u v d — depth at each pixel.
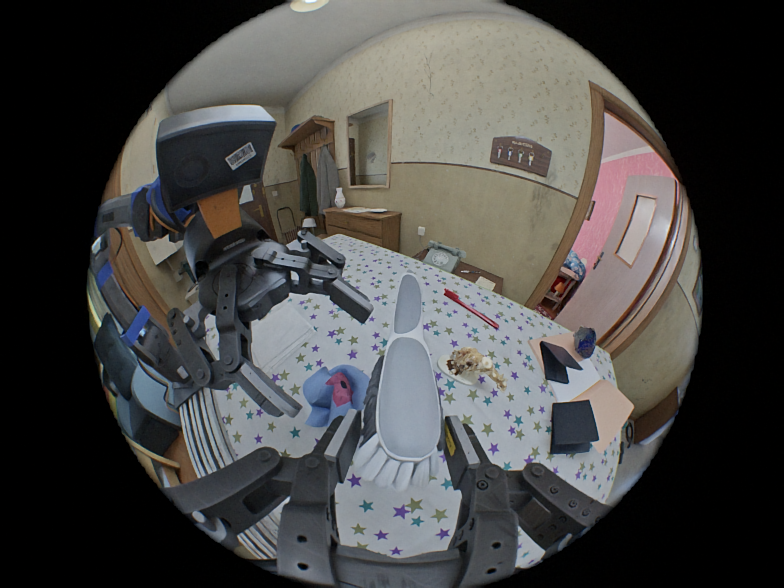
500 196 0.671
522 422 0.187
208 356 0.053
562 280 1.633
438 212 0.955
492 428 0.192
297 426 0.187
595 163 0.233
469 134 0.567
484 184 0.689
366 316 0.116
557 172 0.409
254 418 0.174
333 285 0.111
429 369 0.091
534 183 0.519
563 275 1.572
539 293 0.759
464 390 0.257
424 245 1.160
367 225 1.074
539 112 0.280
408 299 0.161
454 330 0.377
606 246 0.711
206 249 0.059
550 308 1.711
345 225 1.222
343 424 0.059
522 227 0.678
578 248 1.632
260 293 0.081
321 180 1.242
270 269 0.093
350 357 0.311
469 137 0.578
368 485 0.129
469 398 0.243
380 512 0.093
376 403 0.073
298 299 0.442
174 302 0.362
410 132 0.729
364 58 0.418
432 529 0.065
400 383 0.076
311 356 0.302
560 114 0.215
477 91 0.376
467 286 0.528
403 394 0.069
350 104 0.759
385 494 0.118
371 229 1.071
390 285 0.515
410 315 0.149
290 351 0.302
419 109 0.601
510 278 0.865
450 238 1.002
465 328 0.381
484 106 0.420
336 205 1.295
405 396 0.068
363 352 0.323
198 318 0.053
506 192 0.639
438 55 0.284
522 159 0.483
